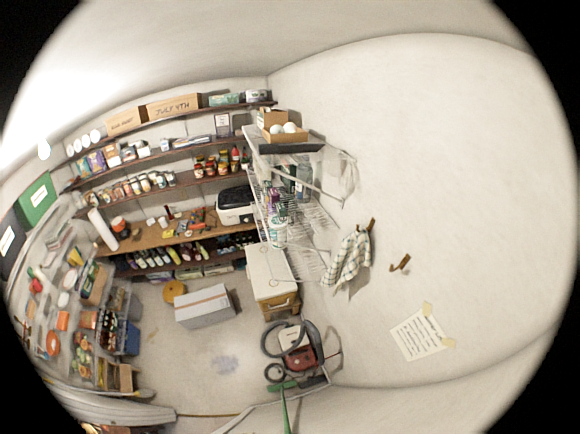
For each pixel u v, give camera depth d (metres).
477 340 0.150
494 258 0.155
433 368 0.244
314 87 0.637
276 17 0.224
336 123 0.571
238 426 0.427
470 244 0.209
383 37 0.246
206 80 1.099
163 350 1.248
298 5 0.171
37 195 0.336
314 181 0.863
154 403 0.701
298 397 0.991
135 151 1.034
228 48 0.418
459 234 0.234
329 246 0.833
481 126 0.145
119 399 0.483
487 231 0.172
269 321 1.692
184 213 1.766
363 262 0.553
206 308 1.497
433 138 0.254
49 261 0.430
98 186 1.204
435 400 0.138
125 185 1.123
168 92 1.063
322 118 0.651
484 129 0.142
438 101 0.211
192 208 1.829
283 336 1.396
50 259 0.446
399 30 0.186
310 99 0.700
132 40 0.145
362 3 0.131
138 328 1.364
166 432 0.451
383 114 0.362
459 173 0.217
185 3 0.107
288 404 0.810
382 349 0.481
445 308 0.258
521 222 0.101
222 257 1.894
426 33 0.146
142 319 1.475
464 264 0.222
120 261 1.481
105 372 0.544
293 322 1.692
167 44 0.248
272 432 0.325
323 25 0.256
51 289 0.435
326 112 0.611
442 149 0.241
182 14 0.138
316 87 0.622
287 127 0.669
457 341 0.202
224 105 1.048
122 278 1.678
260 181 0.928
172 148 1.165
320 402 0.633
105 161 1.024
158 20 0.125
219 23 0.220
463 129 0.183
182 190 1.656
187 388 0.977
